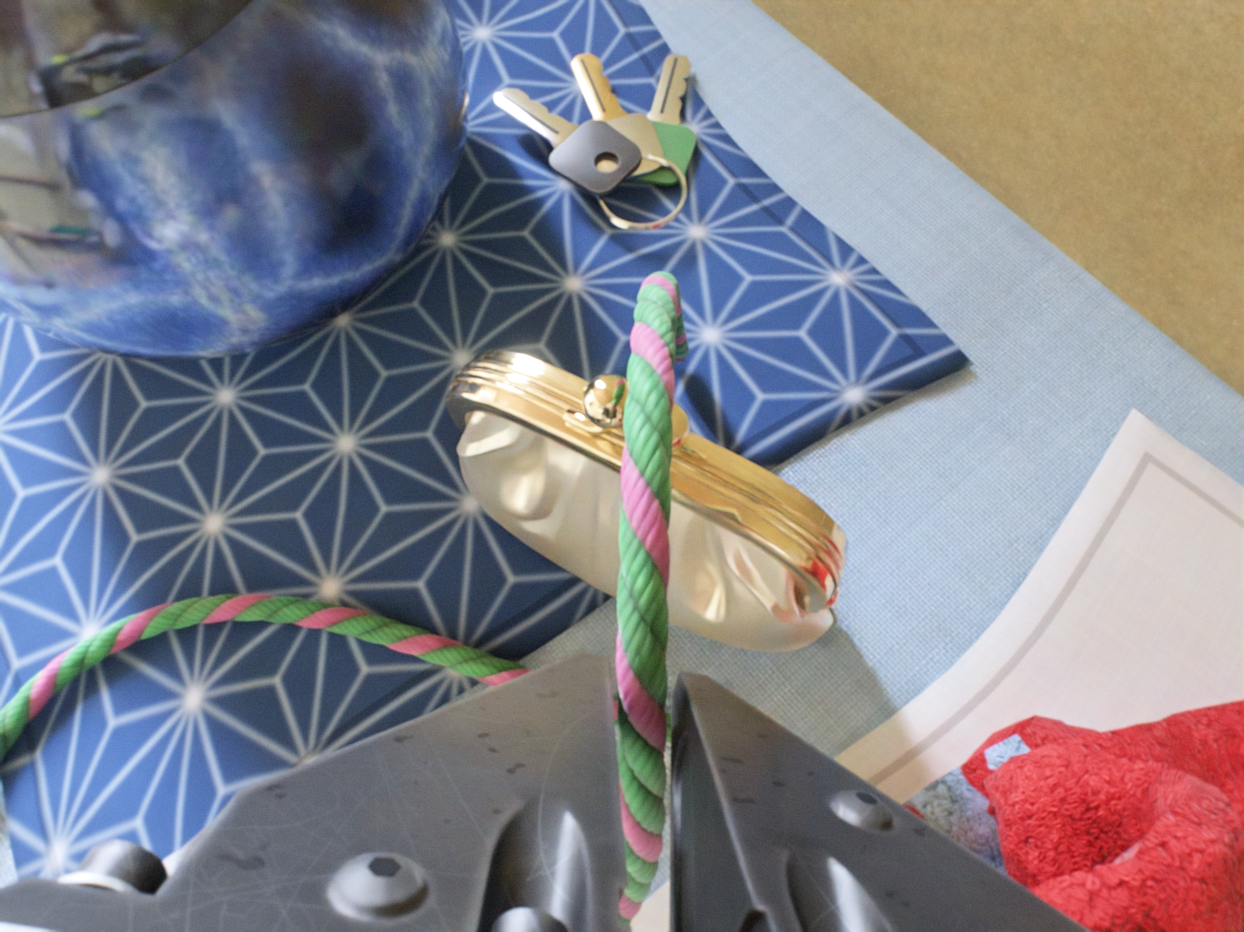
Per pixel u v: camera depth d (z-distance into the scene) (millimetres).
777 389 217
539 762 78
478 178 245
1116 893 116
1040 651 190
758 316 224
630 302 228
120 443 222
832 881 70
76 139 148
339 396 223
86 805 188
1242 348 278
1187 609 190
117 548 212
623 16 265
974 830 159
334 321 232
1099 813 143
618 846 67
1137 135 259
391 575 203
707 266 230
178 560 208
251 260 174
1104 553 196
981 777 163
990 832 159
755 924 64
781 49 259
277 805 63
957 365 215
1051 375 215
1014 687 188
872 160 242
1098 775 143
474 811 67
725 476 129
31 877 50
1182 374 213
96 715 196
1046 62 269
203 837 57
